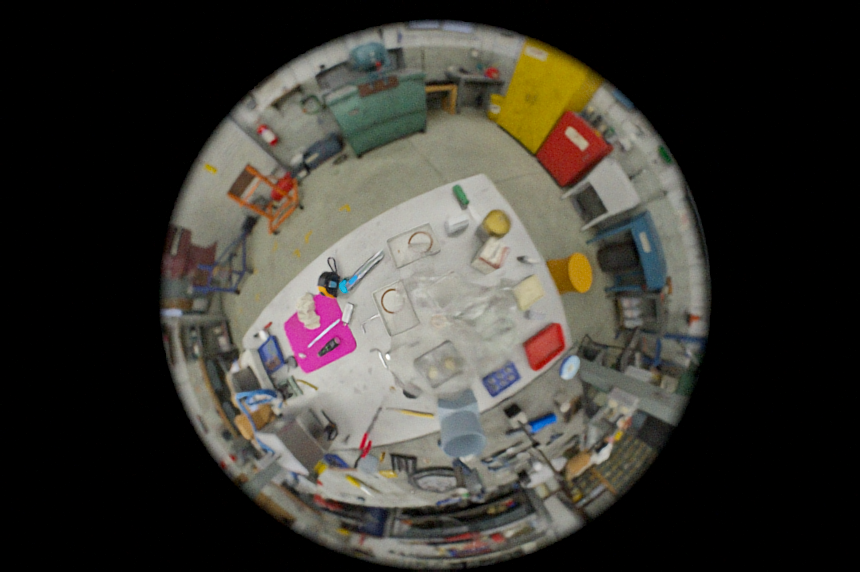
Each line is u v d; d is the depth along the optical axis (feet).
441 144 4.449
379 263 1.272
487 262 0.997
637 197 1.585
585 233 4.349
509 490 3.490
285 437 0.641
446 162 4.402
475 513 2.481
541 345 1.242
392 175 4.369
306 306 1.162
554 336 1.245
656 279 1.562
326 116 2.719
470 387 1.235
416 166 4.388
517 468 1.172
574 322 4.206
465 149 4.443
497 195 1.305
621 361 1.061
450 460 1.191
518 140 4.386
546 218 4.342
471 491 0.616
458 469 0.770
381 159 4.407
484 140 4.485
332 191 4.349
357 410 1.216
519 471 1.167
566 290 3.434
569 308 4.224
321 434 1.069
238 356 4.016
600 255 4.071
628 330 3.302
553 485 2.044
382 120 3.052
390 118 3.094
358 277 1.232
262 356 1.167
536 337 1.188
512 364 1.226
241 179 1.421
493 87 2.984
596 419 1.273
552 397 1.227
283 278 4.215
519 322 1.259
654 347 2.189
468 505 3.125
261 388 0.997
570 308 4.225
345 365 1.236
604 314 4.223
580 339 4.182
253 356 1.067
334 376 1.230
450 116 4.569
